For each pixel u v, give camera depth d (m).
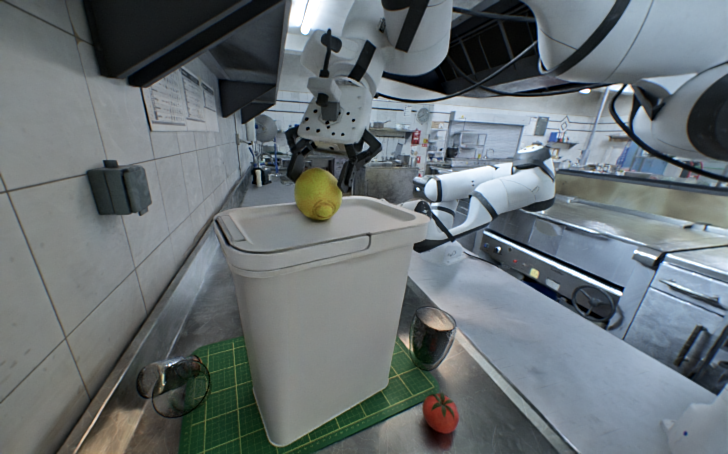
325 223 0.403
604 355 0.694
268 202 1.861
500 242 2.206
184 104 0.887
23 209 0.303
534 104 8.320
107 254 0.448
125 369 0.414
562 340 0.742
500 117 7.893
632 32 0.297
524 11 1.990
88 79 0.424
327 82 0.342
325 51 0.388
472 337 0.739
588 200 2.256
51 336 0.330
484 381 0.536
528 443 0.428
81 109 0.405
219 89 1.520
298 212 0.453
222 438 0.414
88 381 0.389
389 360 0.484
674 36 0.288
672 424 0.516
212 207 1.220
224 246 0.301
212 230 1.022
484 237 2.373
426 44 0.390
